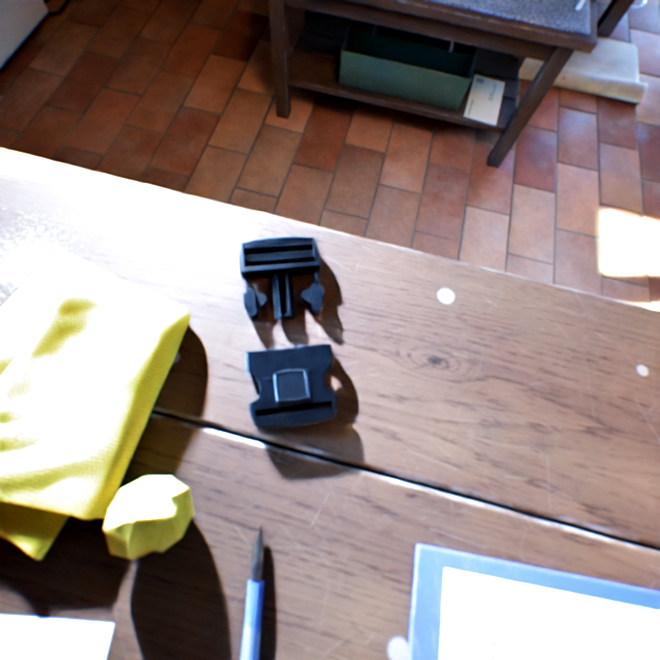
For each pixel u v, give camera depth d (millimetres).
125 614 215
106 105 1373
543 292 306
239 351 275
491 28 955
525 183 1342
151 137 1328
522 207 1301
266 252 301
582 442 264
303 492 243
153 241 304
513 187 1332
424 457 254
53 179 321
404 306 295
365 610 221
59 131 1317
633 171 1389
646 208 1329
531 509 247
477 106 1267
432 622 218
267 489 242
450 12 946
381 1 961
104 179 324
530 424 266
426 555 231
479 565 230
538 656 215
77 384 240
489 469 254
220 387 264
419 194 1303
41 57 1443
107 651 208
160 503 206
